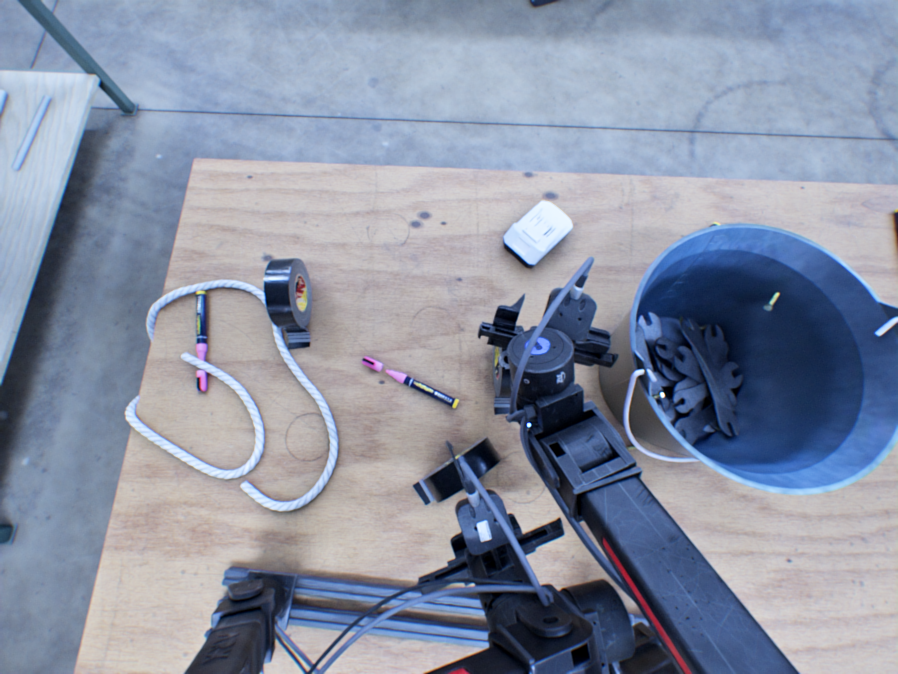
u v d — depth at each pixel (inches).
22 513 53.62
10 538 52.60
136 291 62.07
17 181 57.81
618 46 76.68
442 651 23.45
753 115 72.99
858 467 17.74
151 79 72.68
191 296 28.88
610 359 19.96
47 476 54.88
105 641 23.28
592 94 73.58
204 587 24.09
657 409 18.06
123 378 58.54
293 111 71.40
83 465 55.33
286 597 22.75
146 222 65.18
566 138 70.94
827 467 18.45
